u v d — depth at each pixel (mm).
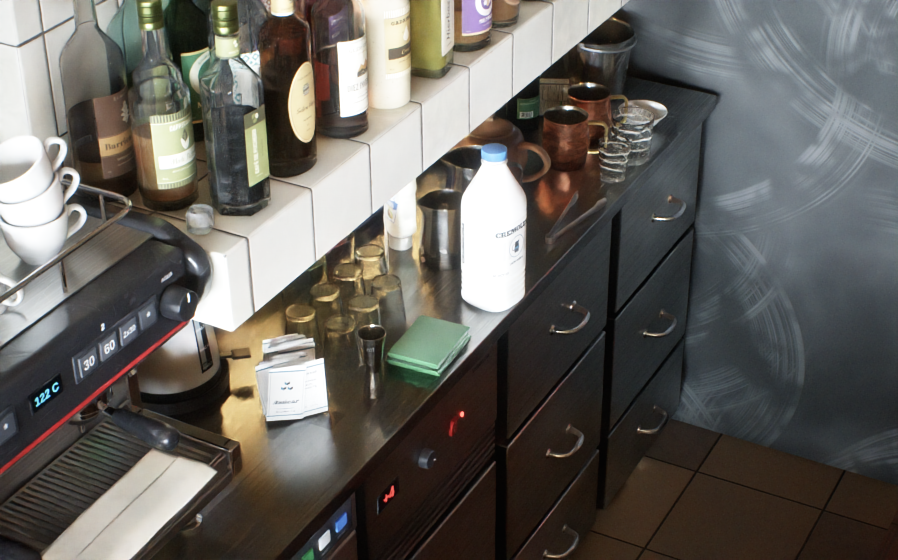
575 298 3000
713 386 3806
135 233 2029
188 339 2410
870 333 3530
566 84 3256
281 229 2142
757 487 3692
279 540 2207
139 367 2419
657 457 3787
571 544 3246
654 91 3398
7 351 1815
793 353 3652
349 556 2423
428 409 2493
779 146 3409
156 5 1998
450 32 2464
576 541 3252
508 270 2642
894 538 3540
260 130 2075
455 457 2691
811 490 3682
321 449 2376
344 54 2232
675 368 3706
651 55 3446
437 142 2484
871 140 3300
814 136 3358
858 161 3338
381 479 2456
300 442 2390
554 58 2799
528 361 2871
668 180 3305
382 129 2333
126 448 2217
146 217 2045
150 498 2078
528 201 2999
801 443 3766
